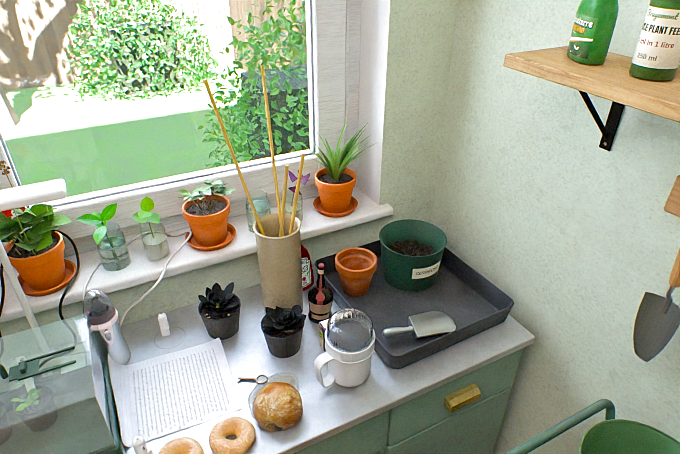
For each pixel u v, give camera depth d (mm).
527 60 824
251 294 1298
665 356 931
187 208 1210
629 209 925
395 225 1367
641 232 914
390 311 1238
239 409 990
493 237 1294
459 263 1340
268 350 1129
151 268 1147
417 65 1233
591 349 1089
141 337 1162
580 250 1051
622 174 920
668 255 878
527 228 1175
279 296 1152
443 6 1185
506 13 1073
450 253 1367
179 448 892
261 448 918
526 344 1164
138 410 986
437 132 1373
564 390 1195
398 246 1367
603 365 1070
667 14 669
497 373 1197
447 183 1416
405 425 1109
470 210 1352
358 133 1311
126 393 1022
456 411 1194
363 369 1005
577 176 1012
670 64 699
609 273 999
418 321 1182
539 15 998
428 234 1367
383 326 1192
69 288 1083
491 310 1242
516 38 1065
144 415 976
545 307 1185
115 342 1052
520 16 1041
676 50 689
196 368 1082
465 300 1274
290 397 948
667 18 671
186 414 979
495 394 1255
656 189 869
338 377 1014
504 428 1458
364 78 1302
